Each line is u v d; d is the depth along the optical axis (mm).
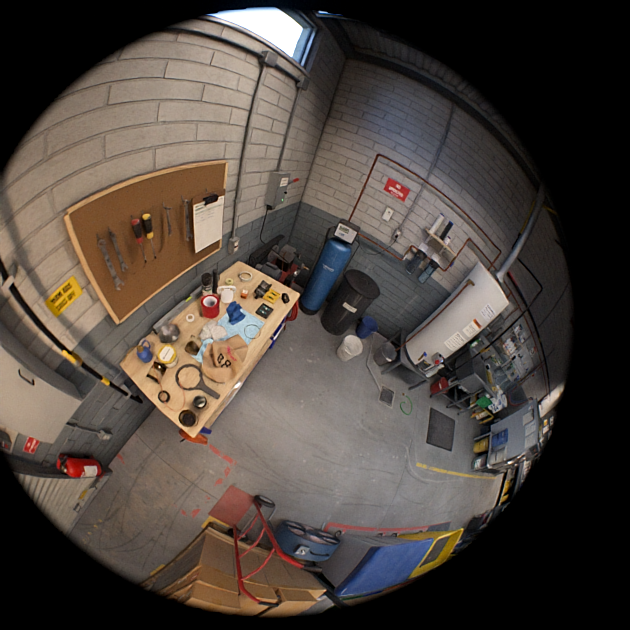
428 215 1305
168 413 744
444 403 1984
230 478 1189
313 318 2526
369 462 1419
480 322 1028
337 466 1385
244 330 1130
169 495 925
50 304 330
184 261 937
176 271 921
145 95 194
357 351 2119
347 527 892
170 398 792
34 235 182
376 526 846
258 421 1589
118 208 436
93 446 680
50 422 281
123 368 804
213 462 1254
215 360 938
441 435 1613
